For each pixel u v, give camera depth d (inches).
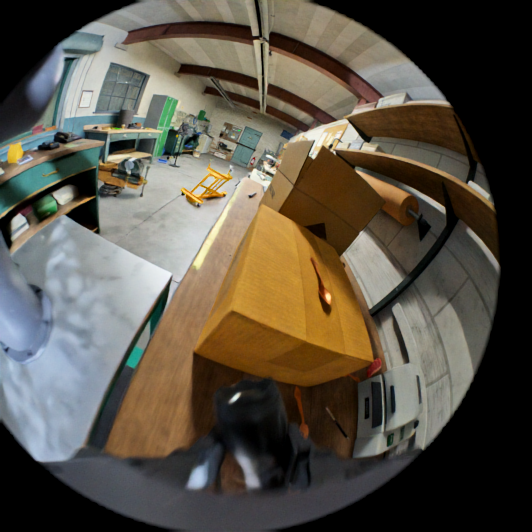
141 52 39.36
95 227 50.69
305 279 8.48
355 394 9.40
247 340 6.34
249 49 42.44
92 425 3.14
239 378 8.81
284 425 2.07
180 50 52.02
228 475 3.28
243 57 55.11
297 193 16.34
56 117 34.09
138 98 85.20
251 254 8.15
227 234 20.02
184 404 6.62
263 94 96.71
